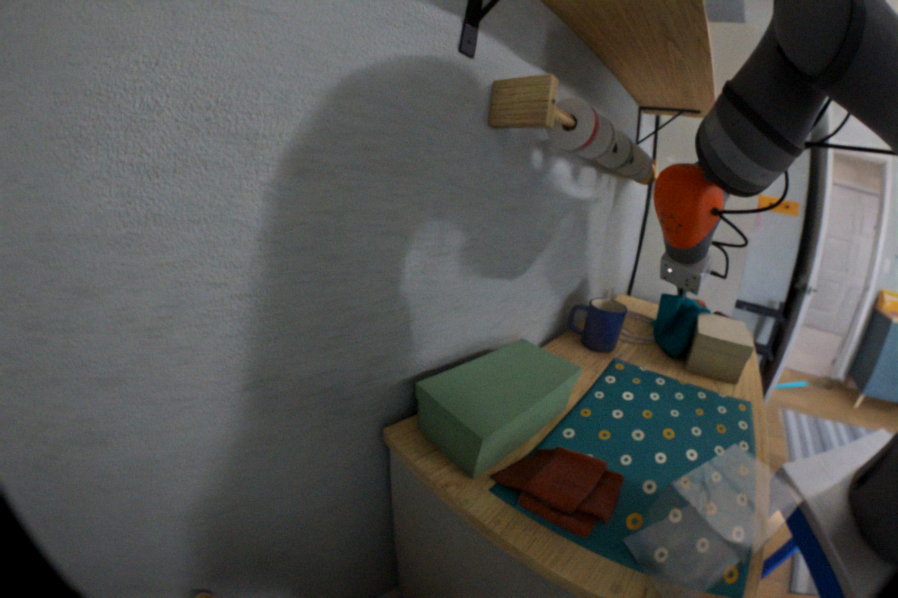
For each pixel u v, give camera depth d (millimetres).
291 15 184
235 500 182
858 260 2017
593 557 154
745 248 787
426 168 318
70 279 86
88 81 79
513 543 177
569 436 329
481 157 374
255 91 183
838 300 2217
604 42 492
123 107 108
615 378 468
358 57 237
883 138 103
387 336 319
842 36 88
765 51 222
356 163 260
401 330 332
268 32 176
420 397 308
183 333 163
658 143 1001
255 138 192
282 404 233
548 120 315
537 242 508
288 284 231
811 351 1901
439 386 313
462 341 416
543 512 204
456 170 349
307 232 238
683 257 503
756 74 238
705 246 473
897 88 63
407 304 333
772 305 1325
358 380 298
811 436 851
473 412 277
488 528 195
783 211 1288
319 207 243
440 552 267
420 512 289
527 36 394
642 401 399
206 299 178
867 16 61
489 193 398
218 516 160
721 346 441
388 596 403
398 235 309
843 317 2121
